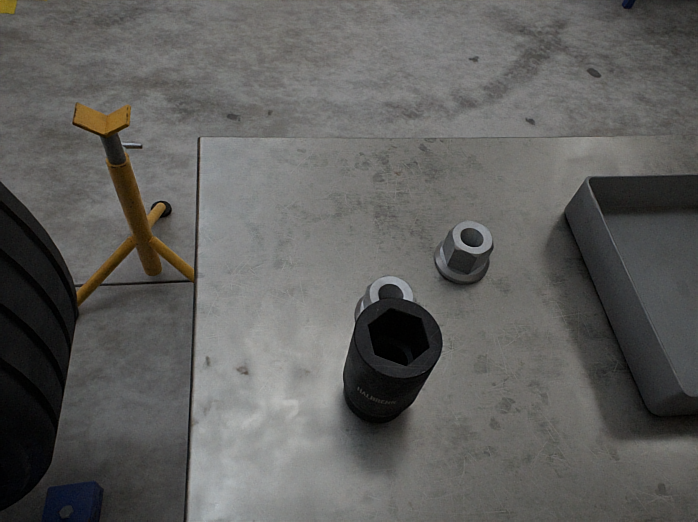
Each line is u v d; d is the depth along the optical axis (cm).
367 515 37.4
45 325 67.4
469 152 56.8
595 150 59.3
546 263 50.5
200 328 42.9
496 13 229.8
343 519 37.1
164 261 149.1
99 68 183.8
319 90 192.6
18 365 60.7
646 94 213.4
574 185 56.2
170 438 125.6
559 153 58.4
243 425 39.4
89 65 183.9
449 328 45.7
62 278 74.7
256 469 38.0
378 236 49.7
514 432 41.7
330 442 39.6
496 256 50.2
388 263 48.3
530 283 49.1
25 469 71.4
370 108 191.2
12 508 115.6
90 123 102.4
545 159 57.7
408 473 39.1
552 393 43.8
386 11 221.3
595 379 44.9
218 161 51.9
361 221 50.4
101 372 131.5
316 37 207.4
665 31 236.3
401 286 43.0
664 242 53.2
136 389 130.4
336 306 45.4
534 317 47.3
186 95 182.8
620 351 46.6
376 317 35.0
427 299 46.9
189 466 37.6
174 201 159.9
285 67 196.5
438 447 40.4
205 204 49.1
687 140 61.8
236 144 53.3
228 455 38.3
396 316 36.1
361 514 37.4
